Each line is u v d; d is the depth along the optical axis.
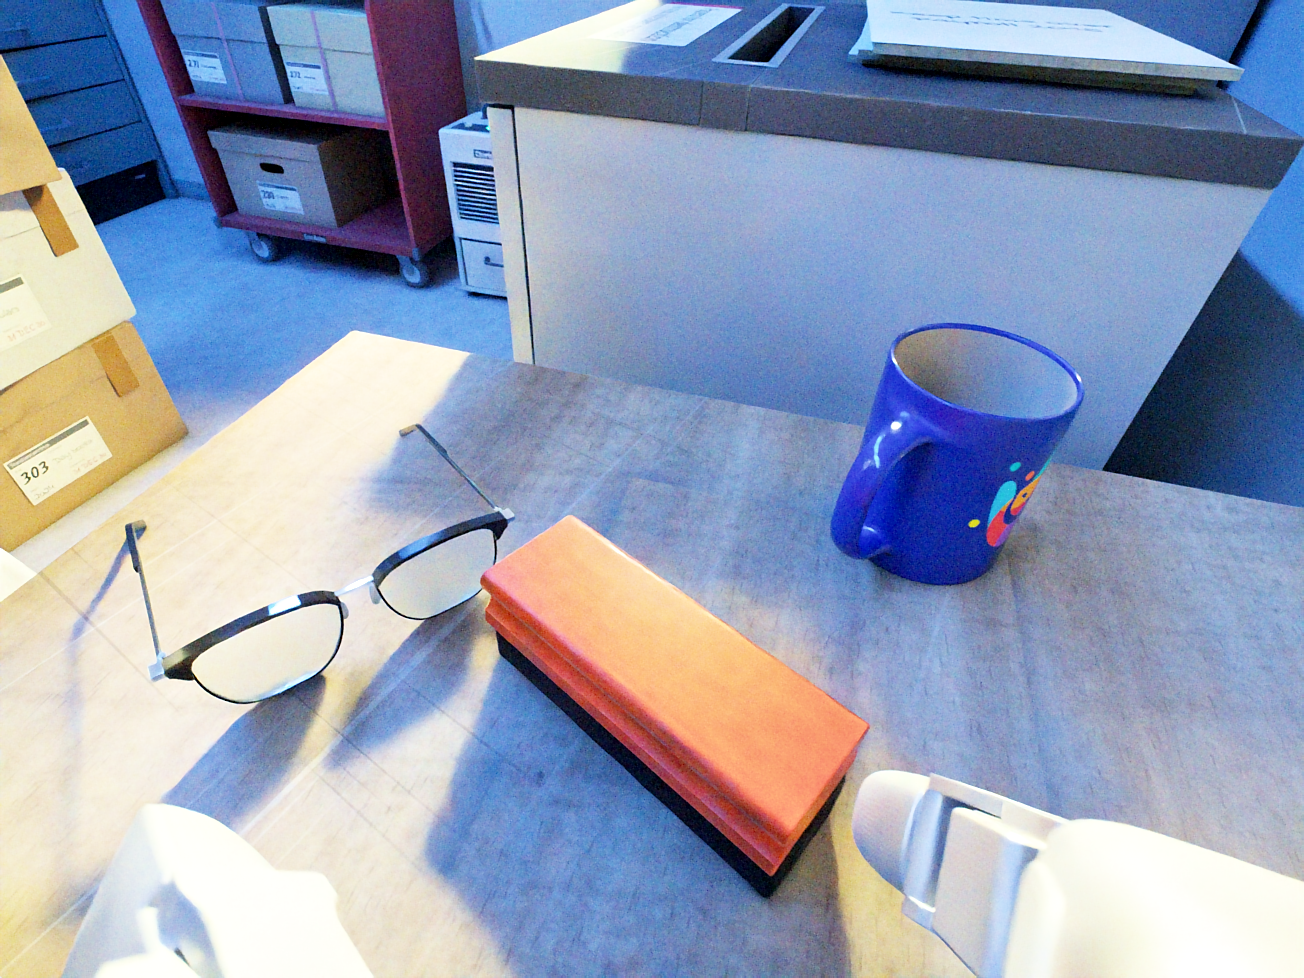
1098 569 0.347
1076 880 0.058
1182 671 0.301
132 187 2.660
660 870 0.232
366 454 0.396
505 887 0.227
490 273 2.143
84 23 2.346
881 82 0.416
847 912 0.225
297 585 0.321
